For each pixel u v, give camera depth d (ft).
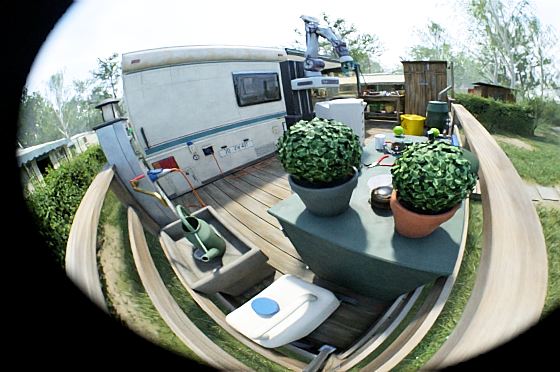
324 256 1.326
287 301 0.863
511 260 0.224
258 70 6.853
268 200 4.727
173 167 4.534
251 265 1.647
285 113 8.756
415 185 0.693
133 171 1.654
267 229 3.510
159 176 2.210
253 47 6.134
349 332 0.840
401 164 0.782
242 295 1.560
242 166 6.972
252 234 3.307
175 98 4.401
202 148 5.336
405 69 10.419
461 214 1.025
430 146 0.768
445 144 0.794
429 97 10.421
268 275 2.124
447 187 0.600
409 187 0.732
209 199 4.670
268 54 6.745
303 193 1.057
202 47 4.396
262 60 6.841
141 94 3.333
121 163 1.467
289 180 1.148
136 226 1.112
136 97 3.211
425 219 0.729
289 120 3.680
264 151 7.855
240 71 6.107
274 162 7.496
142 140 3.682
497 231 0.384
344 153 0.927
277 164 7.268
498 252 0.288
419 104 11.046
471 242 3.285
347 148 0.966
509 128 13.102
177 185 4.655
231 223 3.642
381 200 1.221
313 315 0.712
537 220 0.323
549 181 4.492
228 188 5.391
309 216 1.259
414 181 0.698
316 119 1.079
